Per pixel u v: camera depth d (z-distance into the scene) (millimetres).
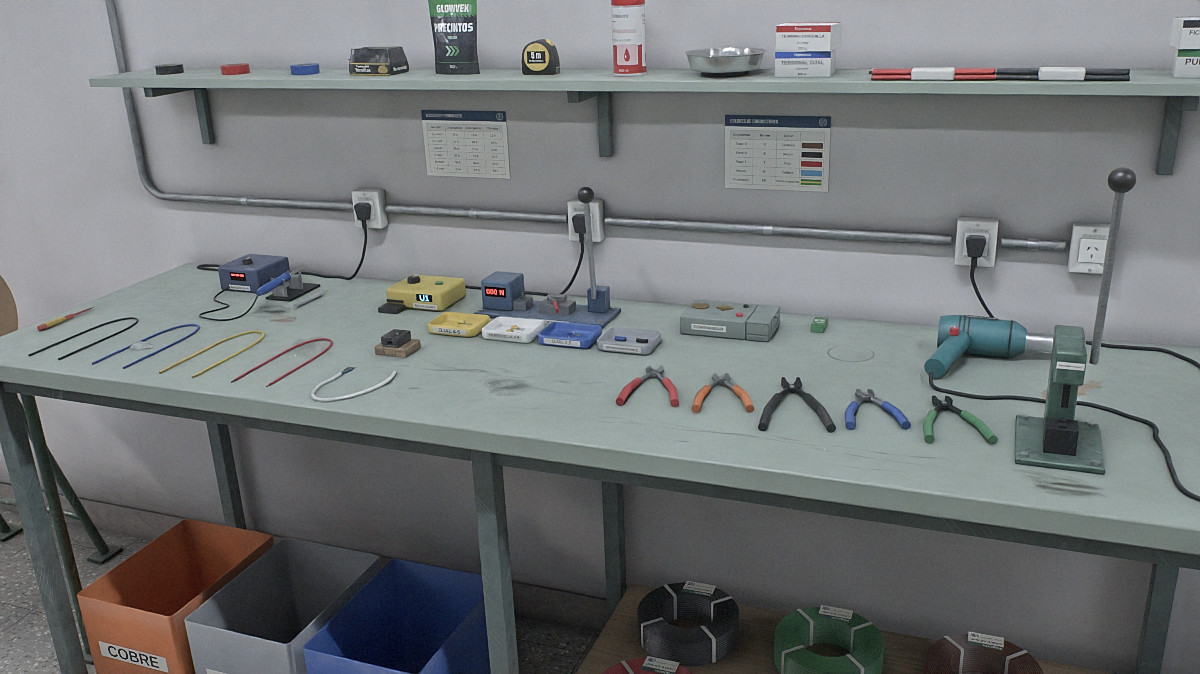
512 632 1917
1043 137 1893
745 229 2133
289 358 2050
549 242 2334
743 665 2230
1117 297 1939
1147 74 1723
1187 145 1814
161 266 2784
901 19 1912
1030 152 1909
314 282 2529
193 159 2622
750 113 2072
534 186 2300
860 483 1491
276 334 2186
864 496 1495
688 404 1768
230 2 2425
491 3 2192
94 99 2672
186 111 2578
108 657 2404
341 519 2858
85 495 3221
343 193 2491
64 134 2750
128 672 2396
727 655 2263
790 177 2084
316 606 2612
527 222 2337
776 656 2208
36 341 2206
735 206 2148
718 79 1895
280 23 2395
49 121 2754
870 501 1494
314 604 2612
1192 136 1806
